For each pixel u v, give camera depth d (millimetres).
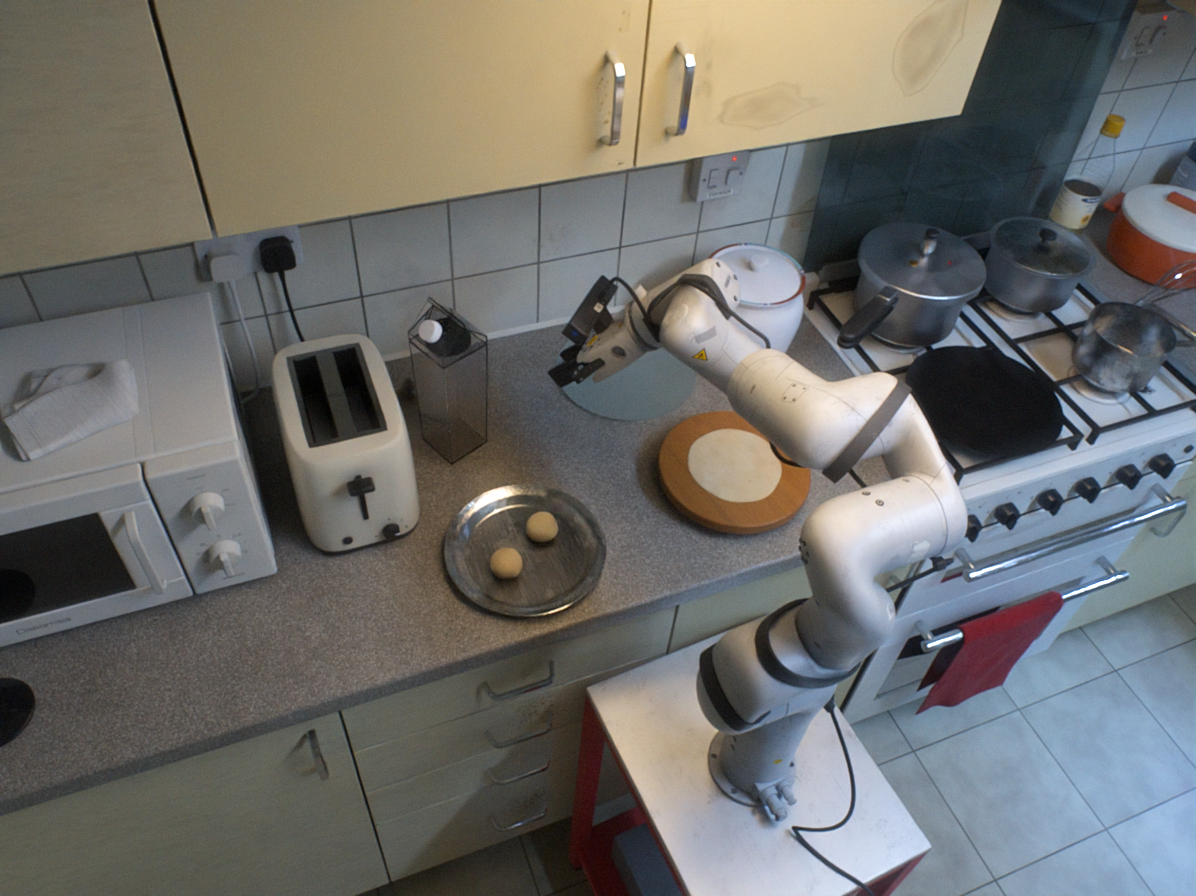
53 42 819
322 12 885
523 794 1706
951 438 1542
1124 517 1700
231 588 1307
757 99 1140
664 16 1017
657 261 1715
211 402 1186
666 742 1375
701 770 1349
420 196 1063
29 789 1106
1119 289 1891
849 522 897
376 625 1281
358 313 1550
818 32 1104
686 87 1053
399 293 1552
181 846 1374
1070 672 2328
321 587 1317
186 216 977
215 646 1246
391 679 1229
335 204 1030
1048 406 1610
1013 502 1599
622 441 1535
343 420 1273
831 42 1121
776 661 989
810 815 1314
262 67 900
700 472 1443
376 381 1329
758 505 1408
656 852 1738
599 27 999
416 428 1530
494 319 1668
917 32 1157
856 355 1748
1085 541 1666
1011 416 1597
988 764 2154
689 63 1036
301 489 1262
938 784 2115
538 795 1735
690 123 1129
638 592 1340
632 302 1291
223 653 1239
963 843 2028
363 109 966
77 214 933
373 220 1438
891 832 1303
